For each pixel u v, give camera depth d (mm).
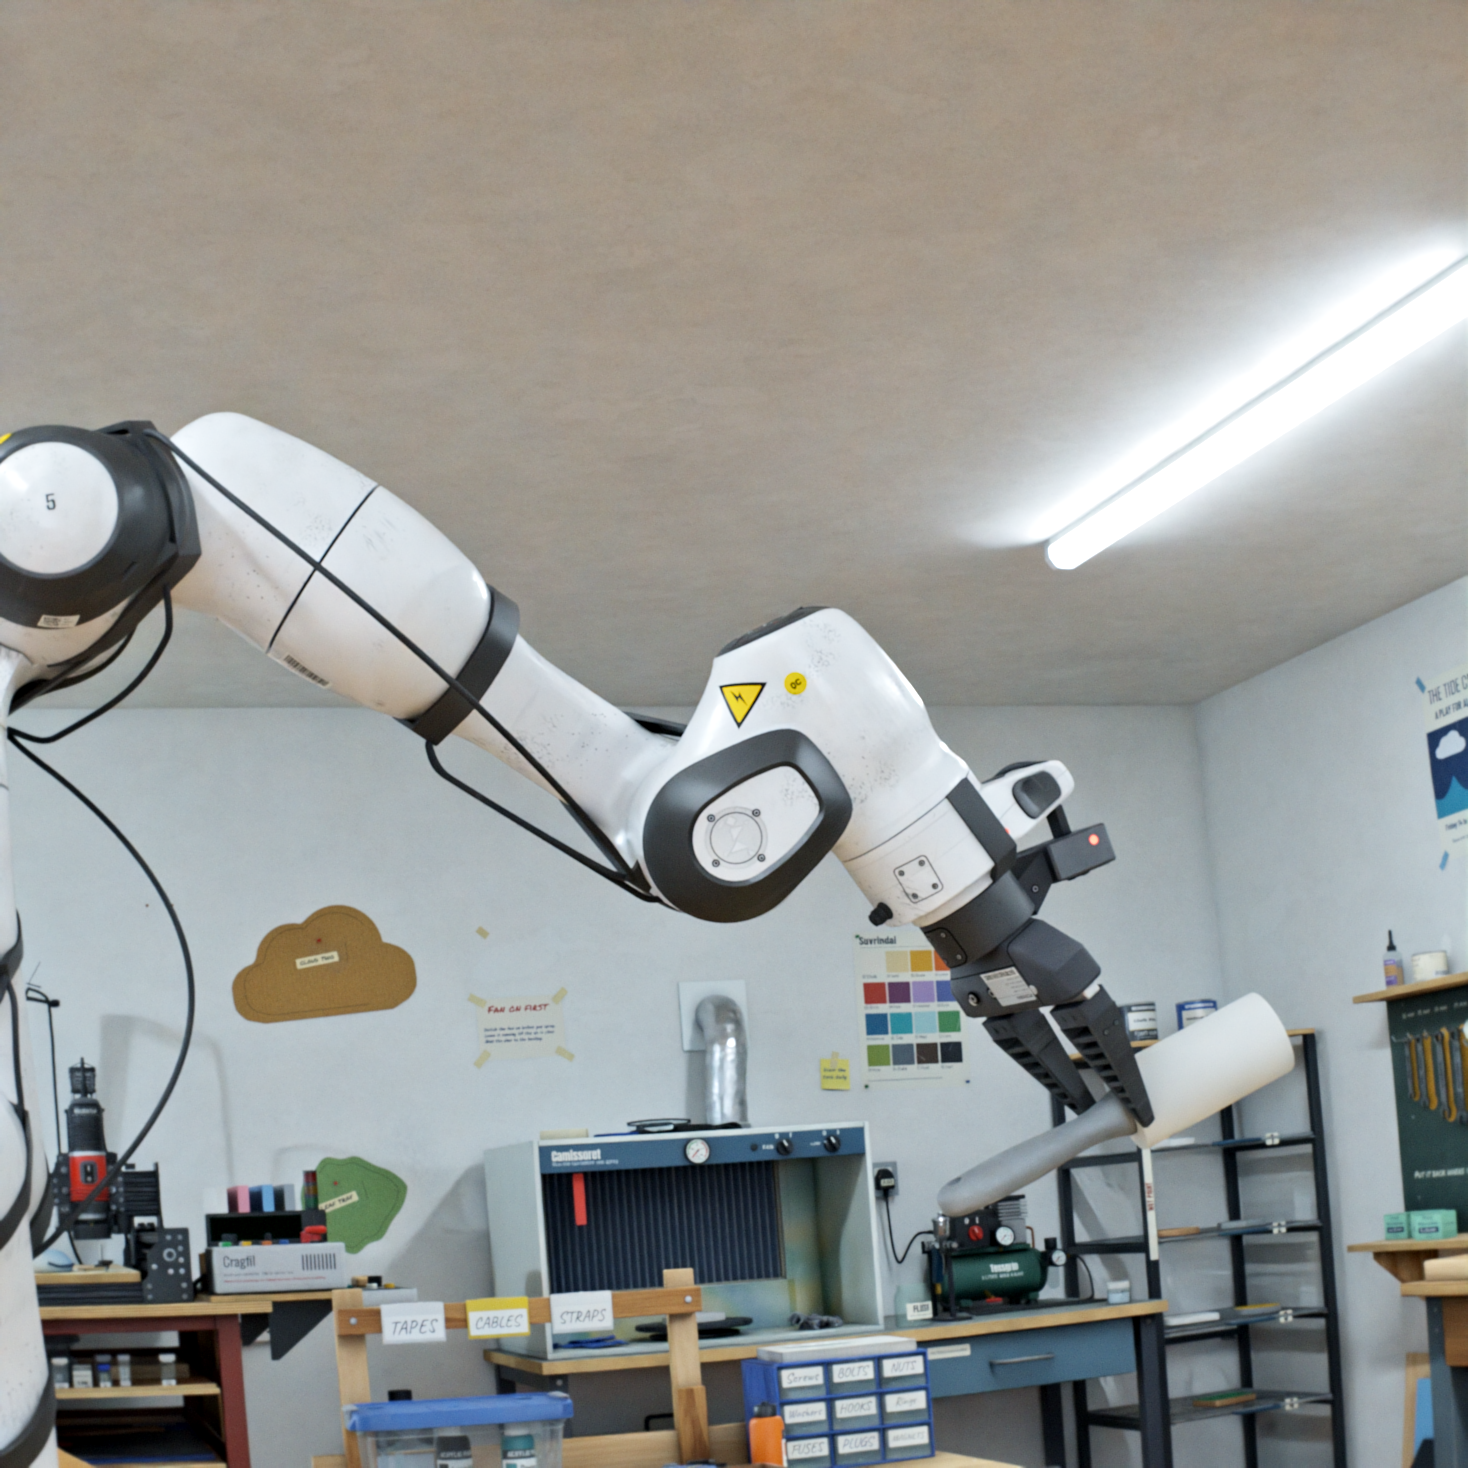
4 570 1085
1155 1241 5294
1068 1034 1267
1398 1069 5199
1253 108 2669
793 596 4790
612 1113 5477
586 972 5534
